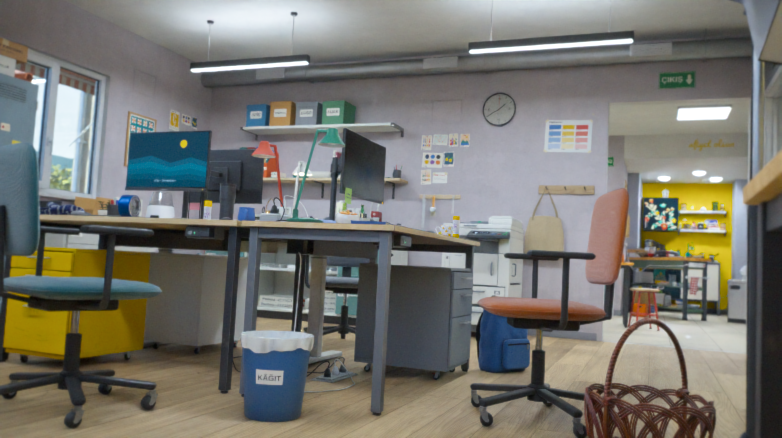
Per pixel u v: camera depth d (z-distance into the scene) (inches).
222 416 97.24
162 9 232.30
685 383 90.88
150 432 86.63
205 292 156.43
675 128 375.26
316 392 118.45
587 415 90.14
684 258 381.50
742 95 226.44
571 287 240.91
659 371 167.50
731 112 333.37
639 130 385.14
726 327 340.33
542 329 97.75
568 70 248.09
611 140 402.64
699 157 384.42
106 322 135.06
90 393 108.08
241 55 280.77
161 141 144.59
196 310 155.17
